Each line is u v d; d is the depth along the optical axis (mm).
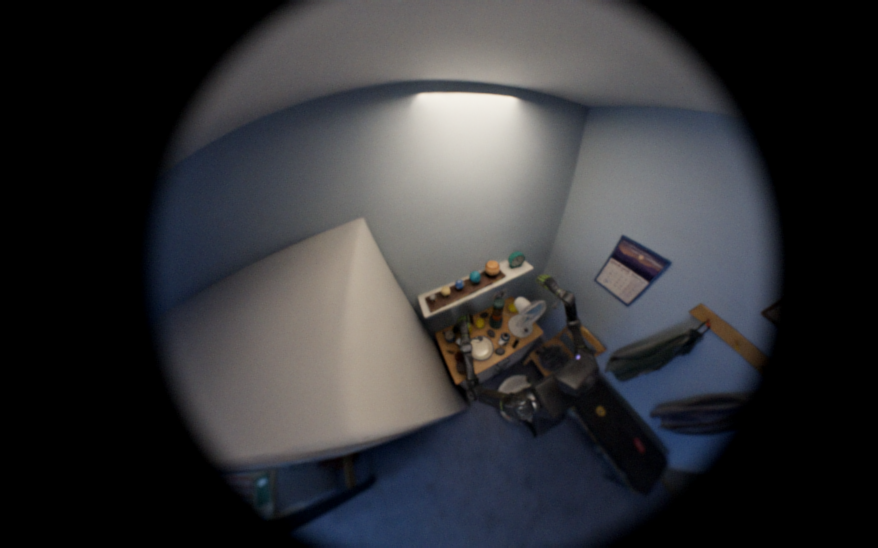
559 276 1354
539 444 1104
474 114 474
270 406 109
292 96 213
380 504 759
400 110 384
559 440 1094
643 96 307
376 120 375
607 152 640
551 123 600
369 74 249
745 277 255
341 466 891
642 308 731
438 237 752
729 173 234
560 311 1480
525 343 1125
